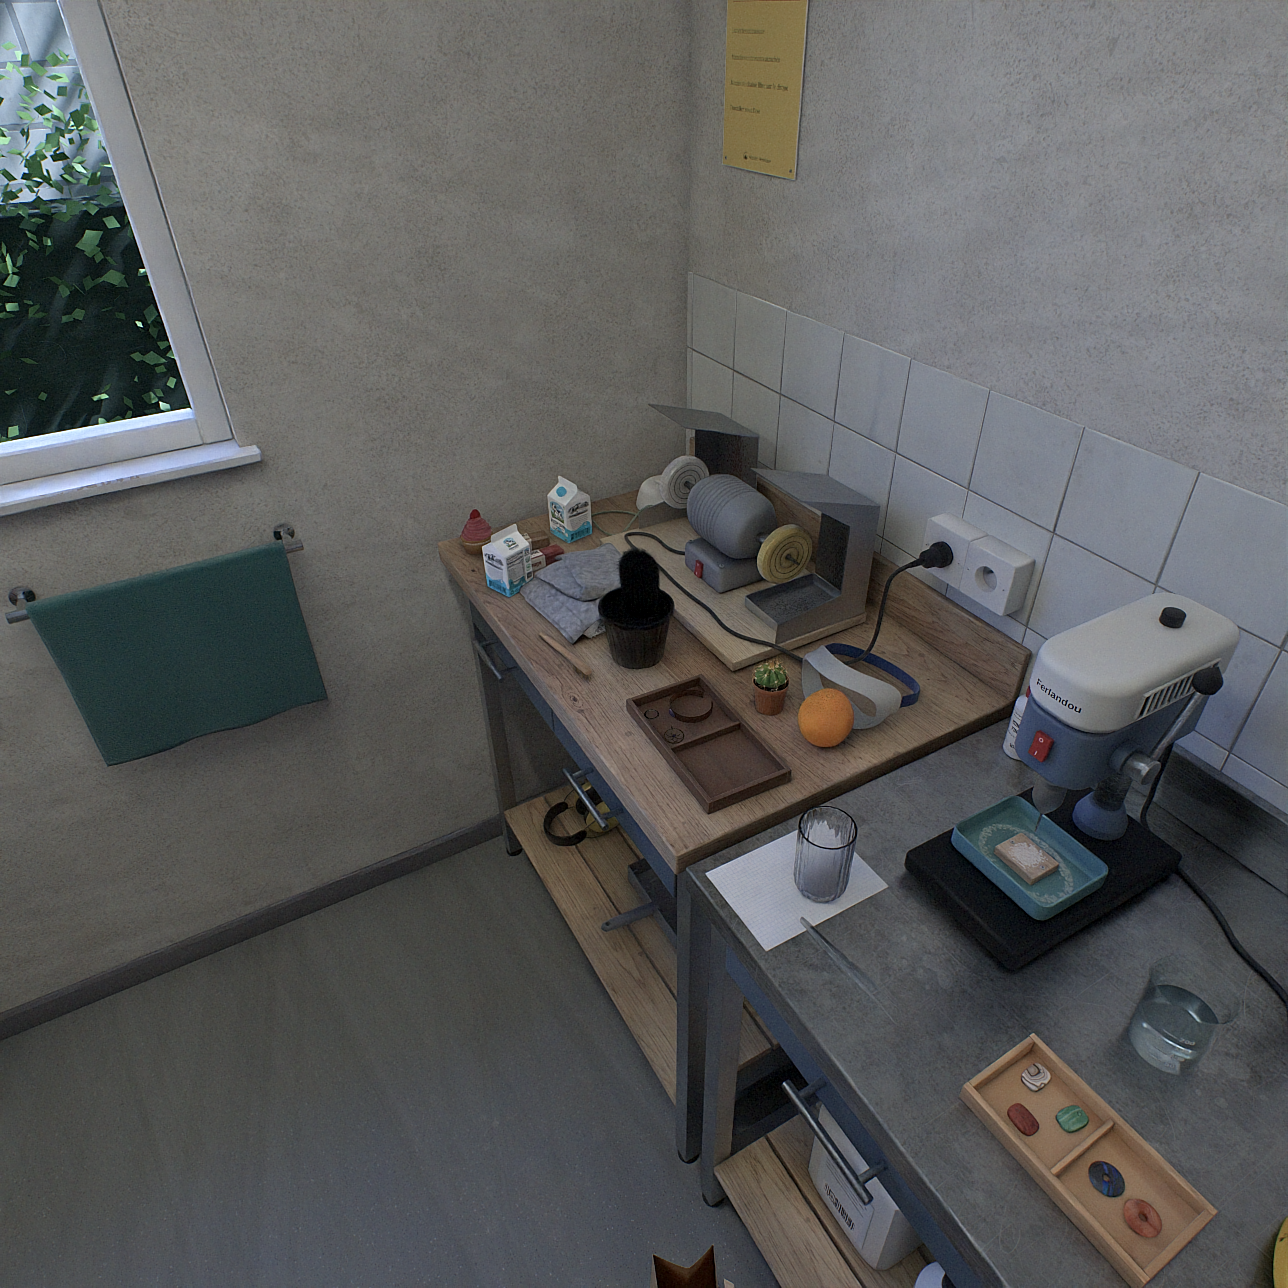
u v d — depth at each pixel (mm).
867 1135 935
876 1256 1339
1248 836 1053
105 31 1200
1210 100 871
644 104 1556
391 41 1328
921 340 1290
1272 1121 829
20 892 1739
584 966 2000
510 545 1552
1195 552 1021
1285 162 833
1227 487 967
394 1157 1676
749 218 1549
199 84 1243
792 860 1089
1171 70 894
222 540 1583
